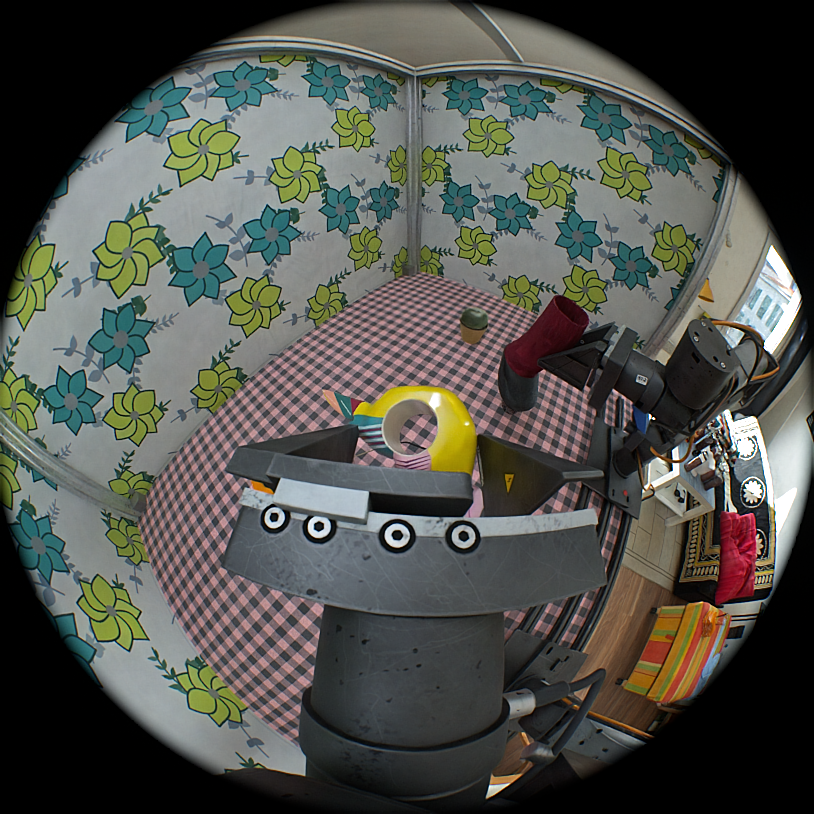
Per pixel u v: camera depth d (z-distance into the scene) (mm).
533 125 230
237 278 377
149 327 254
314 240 477
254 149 199
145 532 284
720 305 534
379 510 57
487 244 627
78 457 145
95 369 166
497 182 439
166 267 227
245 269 380
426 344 596
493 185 454
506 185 433
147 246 169
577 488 368
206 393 445
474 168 436
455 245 698
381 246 675
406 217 670
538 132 241
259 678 165
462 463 135
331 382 528
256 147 198
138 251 158
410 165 496
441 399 144
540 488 69
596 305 526
